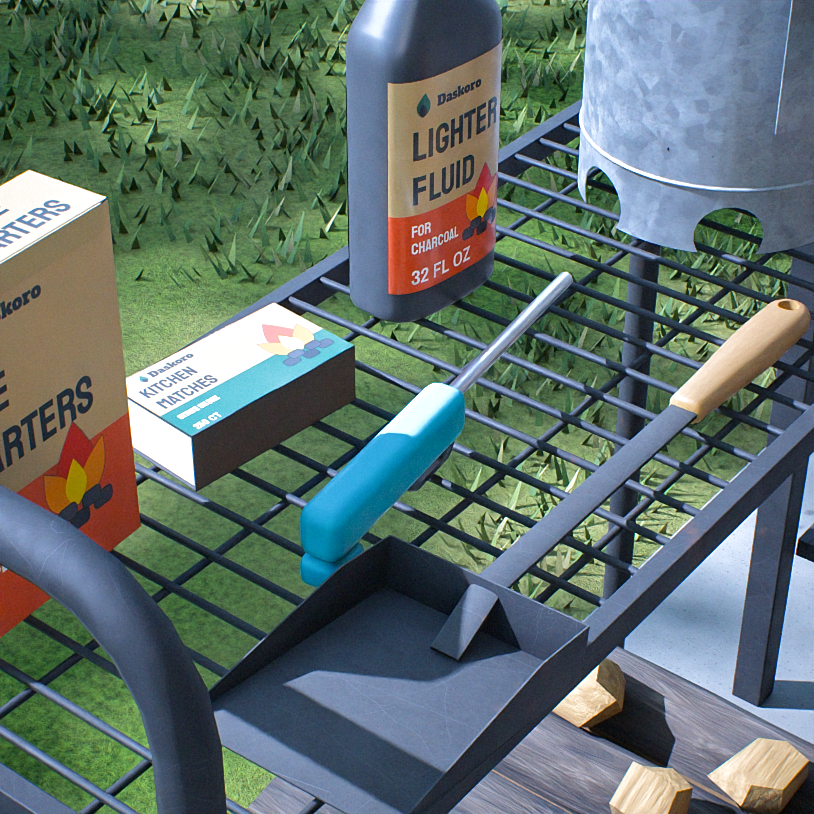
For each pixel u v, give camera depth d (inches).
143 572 36.80
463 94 41.70
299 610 33.87
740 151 45.12
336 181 110.65
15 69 124.57
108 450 36.09
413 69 40.36
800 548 71.47
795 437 40.40
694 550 37.55
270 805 53.04
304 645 34.24
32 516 25.92
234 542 37.89
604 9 45.50
